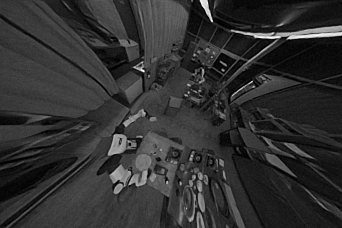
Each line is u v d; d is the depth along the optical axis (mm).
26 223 1409
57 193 1481
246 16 1054
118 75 3143
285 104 2612
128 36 3738
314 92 2492
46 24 775
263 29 1262
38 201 1409
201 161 1463
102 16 2952
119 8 3310
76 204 1448
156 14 1485
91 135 1635
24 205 1306
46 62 823
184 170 1387
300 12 1043
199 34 3326
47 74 830
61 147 1473
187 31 3366
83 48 871
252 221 1973
